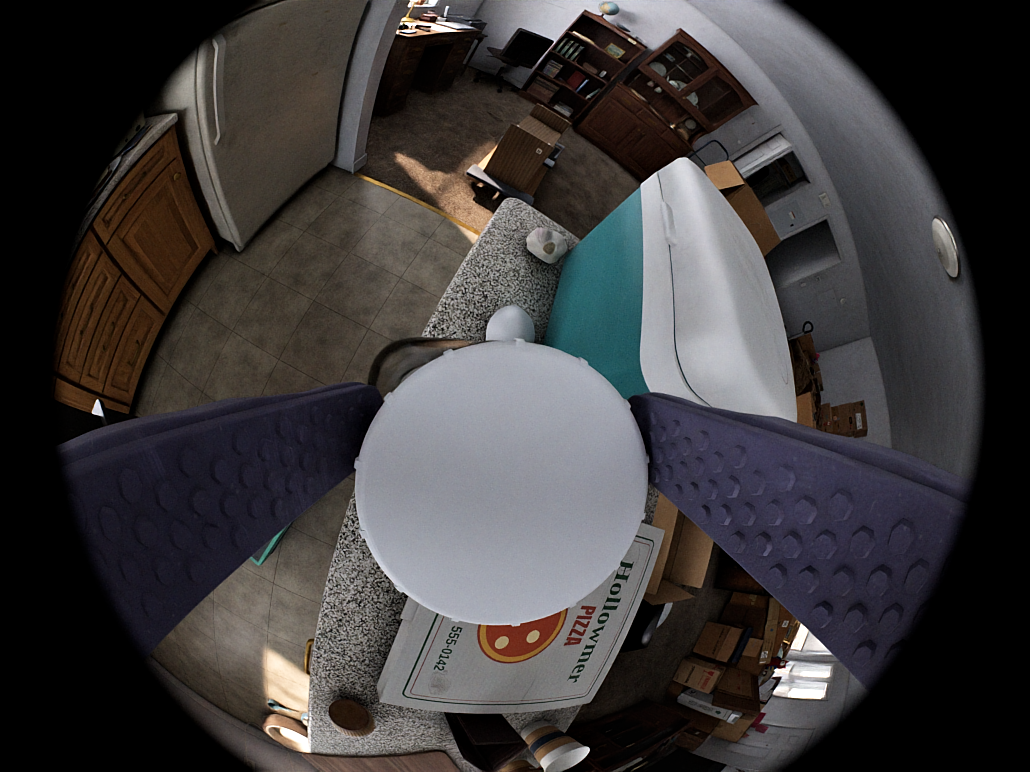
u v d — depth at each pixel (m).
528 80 2.035
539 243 0.432
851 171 0.791
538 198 1.857
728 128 1.872
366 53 0.525
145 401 0.524
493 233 0.443
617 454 0.050
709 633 1.790
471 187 1.600
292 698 0.489
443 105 1.687
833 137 0.693
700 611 1.891
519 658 0.272
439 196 1.480
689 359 0.188
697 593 1.884
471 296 0.401
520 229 0.473
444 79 1.584
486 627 0.268
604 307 0.312
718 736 0.693
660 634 1.599
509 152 1.329
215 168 0.388
